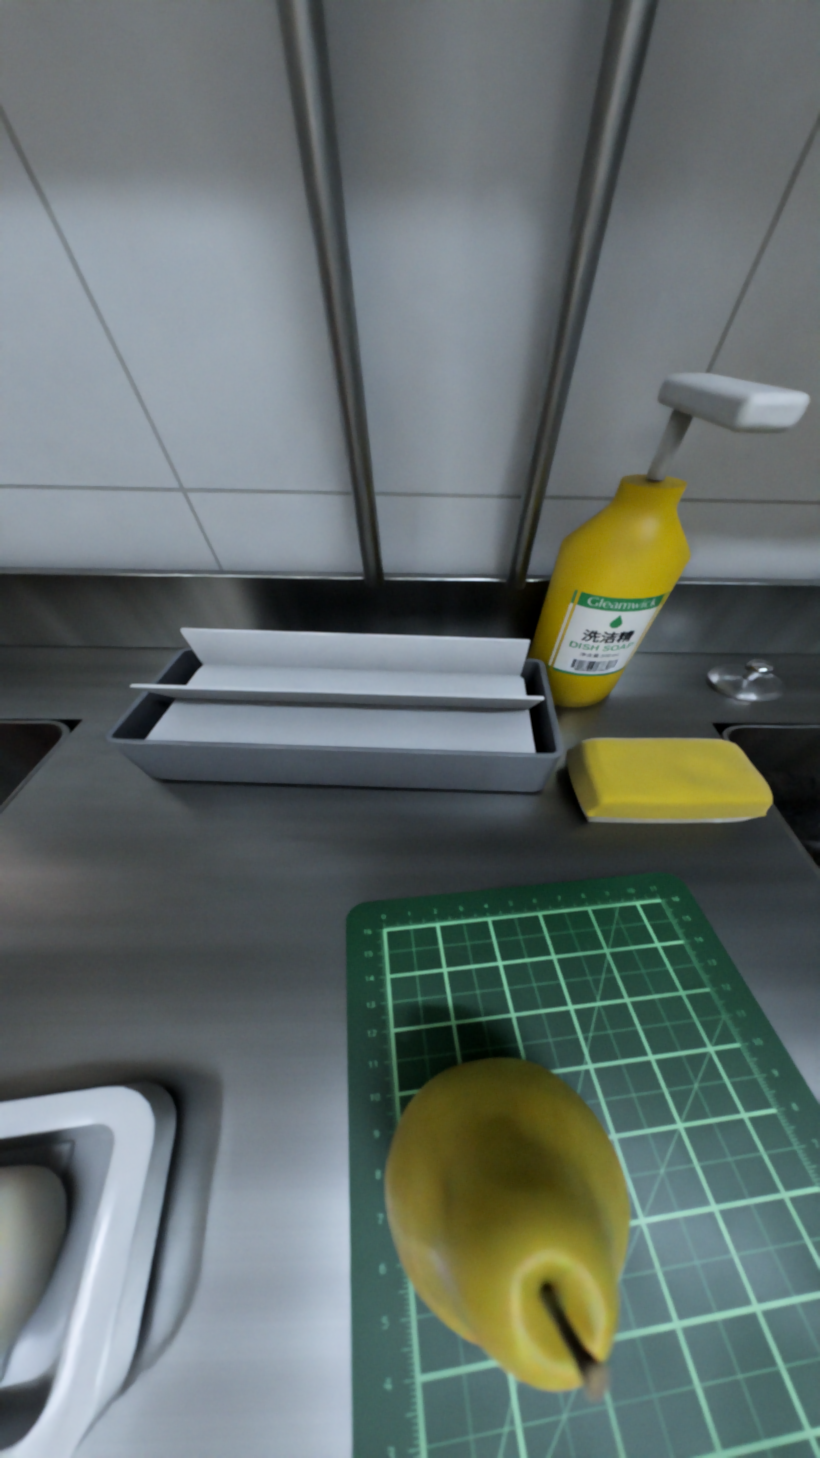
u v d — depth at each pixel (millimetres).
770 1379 119
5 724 306
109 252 185
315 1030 178
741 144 163
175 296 197
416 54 147
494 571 325
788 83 152
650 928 208
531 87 153
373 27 143
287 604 336
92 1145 146
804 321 206
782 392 135
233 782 270
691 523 293
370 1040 173
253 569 321
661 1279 131
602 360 218
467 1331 88
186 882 222
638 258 188
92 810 253
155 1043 173
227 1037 175
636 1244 136
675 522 220
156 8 140
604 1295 72
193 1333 124
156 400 231
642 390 229
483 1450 111
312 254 186
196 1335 124
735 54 148
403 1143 116
